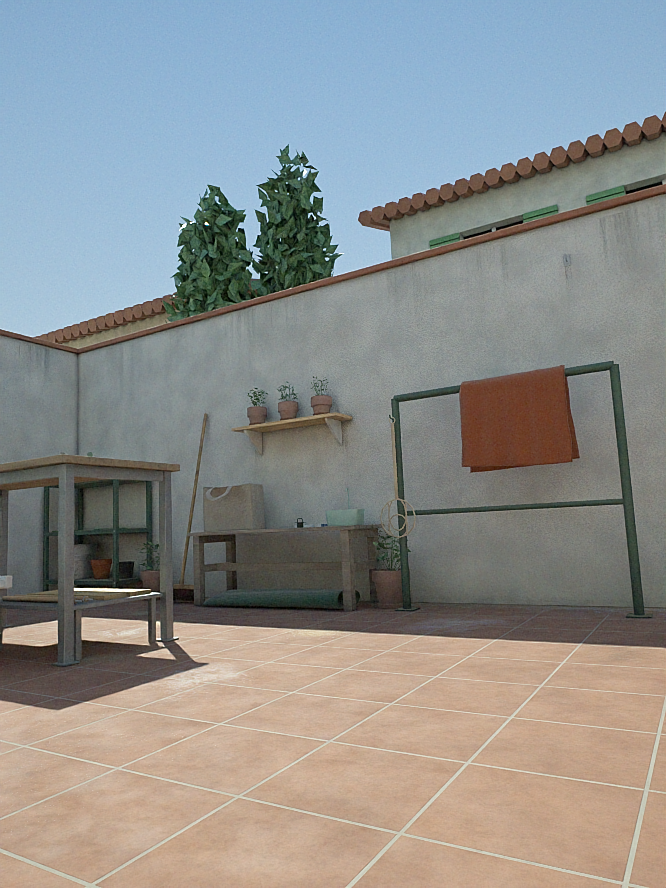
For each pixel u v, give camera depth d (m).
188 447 4.583
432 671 1.894
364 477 3.811
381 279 3.866
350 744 1.290
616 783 1.041
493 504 3.390
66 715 1.591
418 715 1.465
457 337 3.577
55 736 1.424
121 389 5.013
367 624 2.855
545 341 3.320
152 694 1.767
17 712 1.637
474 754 1.203
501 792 1.028
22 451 4.803
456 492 3.504
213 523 3.996
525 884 0.764
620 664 1.868
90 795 1.089
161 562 2.691
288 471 4.105
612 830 0.885
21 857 0.883
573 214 3.272
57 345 5.135
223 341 4.493
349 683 1.795
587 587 3.112
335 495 3.906
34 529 4.822
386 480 3.733
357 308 3.938
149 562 4.327
